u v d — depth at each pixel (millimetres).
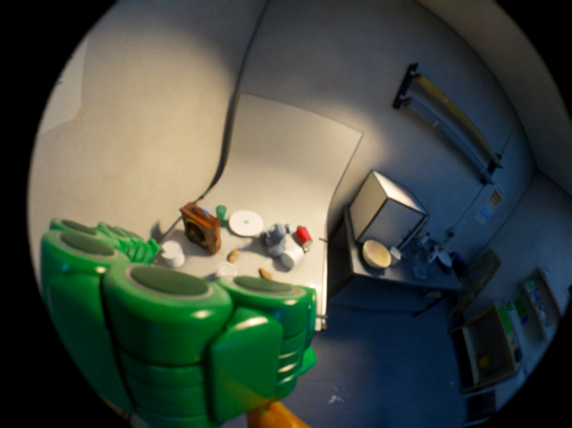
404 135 1092
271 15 635
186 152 795
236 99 1053
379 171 1298
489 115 748
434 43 577
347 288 1403
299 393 708
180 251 611
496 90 566
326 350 1067
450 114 892
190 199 1020
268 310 92
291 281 821
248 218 1027
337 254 1717
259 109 1019
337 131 1072
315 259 996
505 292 976
